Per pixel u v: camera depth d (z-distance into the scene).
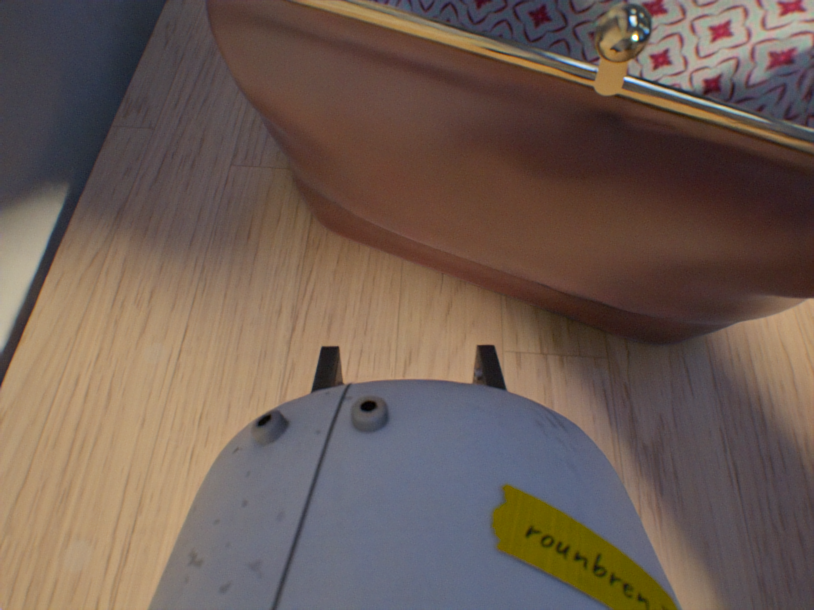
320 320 0.195
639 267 0.126
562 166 0.107
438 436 0.062
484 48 0.092
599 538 0.054
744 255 0.108
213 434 0.175
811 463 0.176
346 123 0.120
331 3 0.096
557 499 0.057
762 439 0.180
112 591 0.153
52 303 0.195
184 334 0.191
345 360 0.188
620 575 0.051
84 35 0.240
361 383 0.075
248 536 0.054
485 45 0.091
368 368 0.187
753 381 0.190
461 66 0.102
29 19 0.204
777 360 0.194
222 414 0.178
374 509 0.053
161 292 0.199
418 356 0.190
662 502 0.169
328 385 0.093
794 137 0.084
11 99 0.199
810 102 0.151
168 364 0.186
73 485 0.166
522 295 0.192
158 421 0.176
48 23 0.216
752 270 0.112
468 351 0.192
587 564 0.050
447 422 0.064
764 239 0.103
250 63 0.117
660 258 0.119
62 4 0.223
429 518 0.052
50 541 0.158
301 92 0.117
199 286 0.200
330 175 0.151
